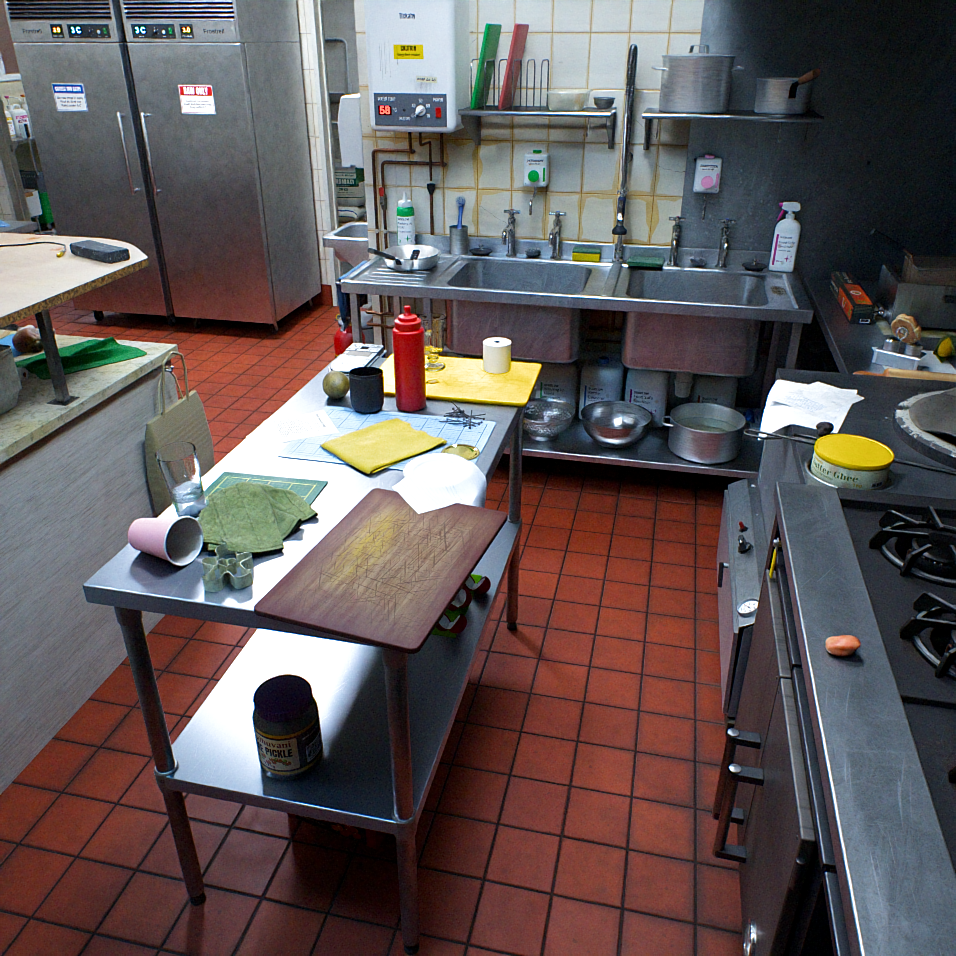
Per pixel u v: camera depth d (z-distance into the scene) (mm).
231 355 5153
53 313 5926
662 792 2180
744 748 1826
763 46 3197
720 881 1952
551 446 3556
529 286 3688
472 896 1917
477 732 2368
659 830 2077
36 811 2125
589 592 2963
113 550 2527
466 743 2331
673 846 2036
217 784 1672
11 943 1818
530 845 2038
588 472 3778
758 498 2494
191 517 1503
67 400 2283
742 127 3340
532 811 2127
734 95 3295
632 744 2328
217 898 1912
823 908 1193
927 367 2567
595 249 3626
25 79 4947
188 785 1684
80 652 2427
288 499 1698
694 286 3528
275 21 4932
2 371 2160
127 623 1510
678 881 1951
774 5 3129
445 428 2028
